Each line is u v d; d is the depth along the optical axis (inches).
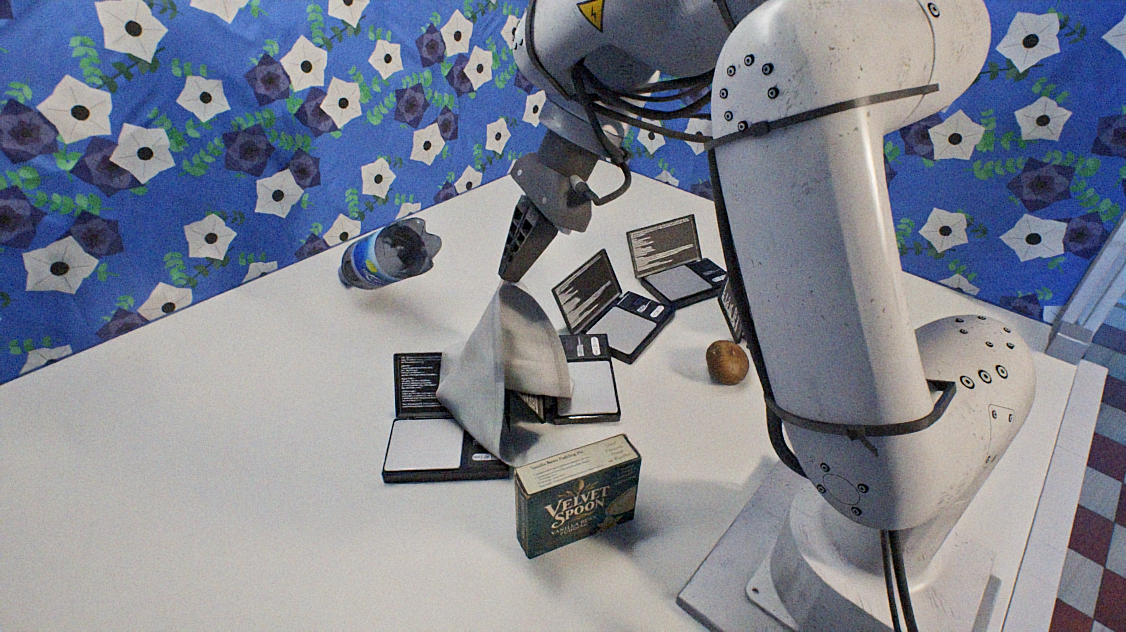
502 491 23.82
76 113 25.72
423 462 24.08
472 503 23.34
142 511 22.66
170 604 19.92
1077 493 24.67
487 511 23.08
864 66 9.88
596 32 16.29
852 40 9.88
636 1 15.25
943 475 11.31
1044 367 30.74
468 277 35.81
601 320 31.82
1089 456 69.45
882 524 12.04
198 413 26.64
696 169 44.51
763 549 21.50
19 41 23.50
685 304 33.95
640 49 16.55
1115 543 60.47
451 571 21.11
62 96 25.15
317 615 19.77
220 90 29.55
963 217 34.16
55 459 24.45
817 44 9.84
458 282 35.37
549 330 24.41
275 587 20.47
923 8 11.07
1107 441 71.37
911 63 10.70
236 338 30.78
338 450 25.22
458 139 42.16
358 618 19.72
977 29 12.04
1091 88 28.26
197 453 24.89
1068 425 27.71
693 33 15.72
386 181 39.06
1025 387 13.29
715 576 20.64
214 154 30.54
